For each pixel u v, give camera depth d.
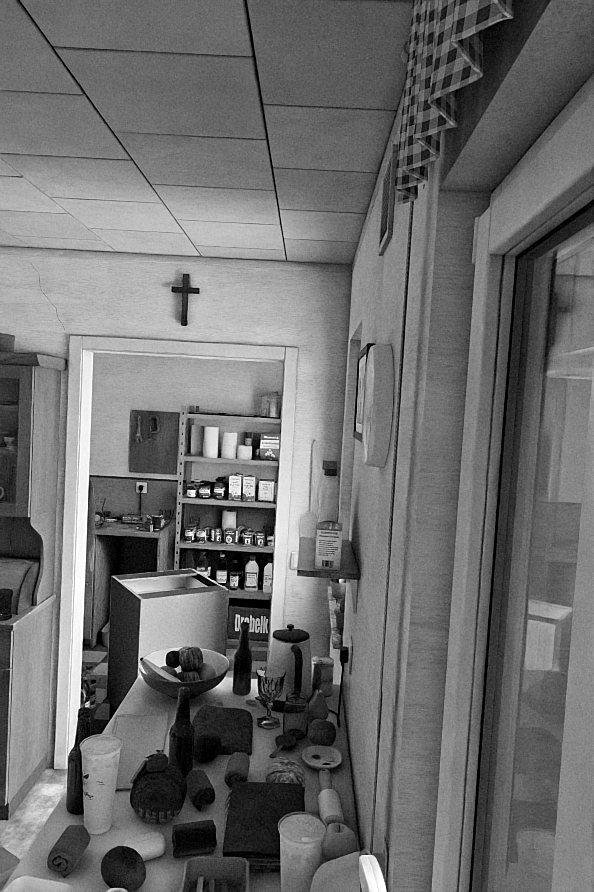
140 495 5.374
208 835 1.390
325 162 1.849
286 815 1.463
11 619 2.849
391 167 1.491
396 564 1.138
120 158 1.911
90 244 3.018
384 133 1.636
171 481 5.387
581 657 0.490
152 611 3.444
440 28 0.616
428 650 0.975
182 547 5.058
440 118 0.686
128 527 4.915
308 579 3.223
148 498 5.400
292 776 1.635
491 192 0.934
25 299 3.170
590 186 0.578
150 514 5.407
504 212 0.762
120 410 5.362
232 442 5.043
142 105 1.556
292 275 3.137
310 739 1.836
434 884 0.925
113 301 3.162
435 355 0.949
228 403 5.340
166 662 2.132
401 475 1.139
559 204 0.622
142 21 1.213
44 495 3.066
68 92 1.513
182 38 1.262
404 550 1.058
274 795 1.534
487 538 0.851
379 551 1.398
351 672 1.923
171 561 5.275
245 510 5.389
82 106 1.583
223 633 3.676
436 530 0.964
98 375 5.348
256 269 3.139
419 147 0.778
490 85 0.673
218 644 3.665
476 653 0.860
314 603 3.230
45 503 3.084
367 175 1.935
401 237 1.330
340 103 1.489
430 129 0.697
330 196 2.144
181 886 1.240
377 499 1.493
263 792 1.544
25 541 3.219
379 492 1.461
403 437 1.141
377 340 1.706
